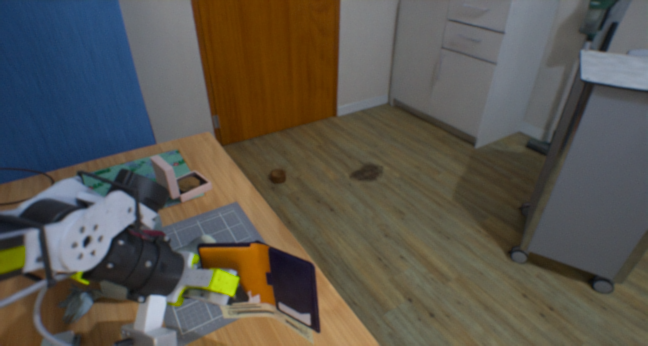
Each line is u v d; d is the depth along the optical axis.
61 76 0.950
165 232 0.785
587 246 1.486
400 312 1.479
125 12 1.911
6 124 0.935
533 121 2.706
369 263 1.693
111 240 0.378
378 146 2.611
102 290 0.631
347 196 2.117
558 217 1.496
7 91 0.905
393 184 2.219
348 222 1.928
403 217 1.964
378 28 2.847
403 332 1.406
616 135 1.252
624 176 1.297
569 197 1.435
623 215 1.359
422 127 2.863
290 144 2.632
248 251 0.478
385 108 3.169
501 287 1.583
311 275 0.433
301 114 2.833
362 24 2.750
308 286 0.438
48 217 0.317
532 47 2.378
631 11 2.034
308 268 0.427
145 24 1.990
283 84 2.625
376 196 2.118
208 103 2.393
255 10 2.277
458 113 2.608
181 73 2.216
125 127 1.101
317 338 0.586
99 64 0.988
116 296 0.621
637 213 1.331
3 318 0.611
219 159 1.039
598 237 1.445
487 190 2.172
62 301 0.598
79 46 0.941
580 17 2.237
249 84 2.484
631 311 1.477
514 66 2.366
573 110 1.345
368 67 2.975
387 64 3.070
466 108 2.539
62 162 1.050
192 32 2.141
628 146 1.248
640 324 1.432
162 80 2.176
